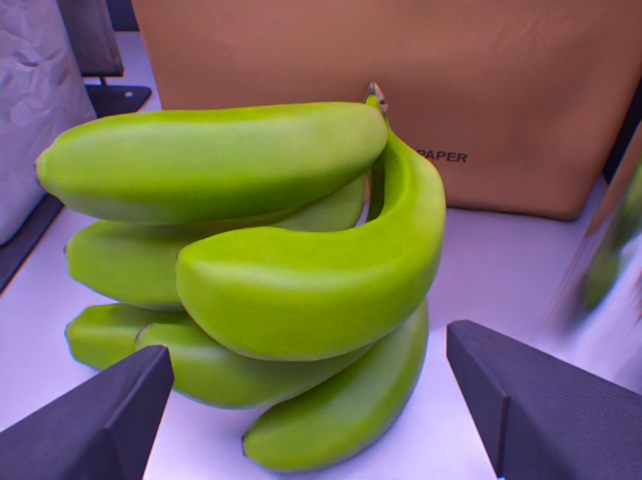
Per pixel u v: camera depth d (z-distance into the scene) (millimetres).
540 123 299
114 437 75
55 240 335
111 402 81
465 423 241
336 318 149
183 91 320
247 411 247
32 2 323
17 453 66
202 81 311
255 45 285
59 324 284
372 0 257
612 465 54
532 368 81
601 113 283
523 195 339
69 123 380
